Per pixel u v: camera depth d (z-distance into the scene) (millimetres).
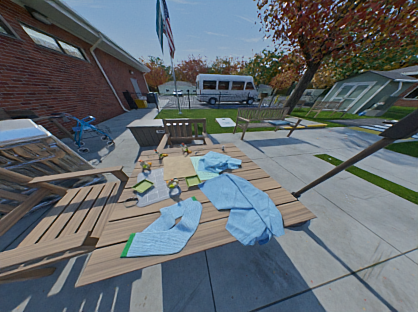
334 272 731
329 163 1870
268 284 681
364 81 6018
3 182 839
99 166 1702
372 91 5821
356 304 621
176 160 828
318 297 641
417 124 400
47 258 526
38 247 416
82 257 778
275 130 3322
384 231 955
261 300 629
